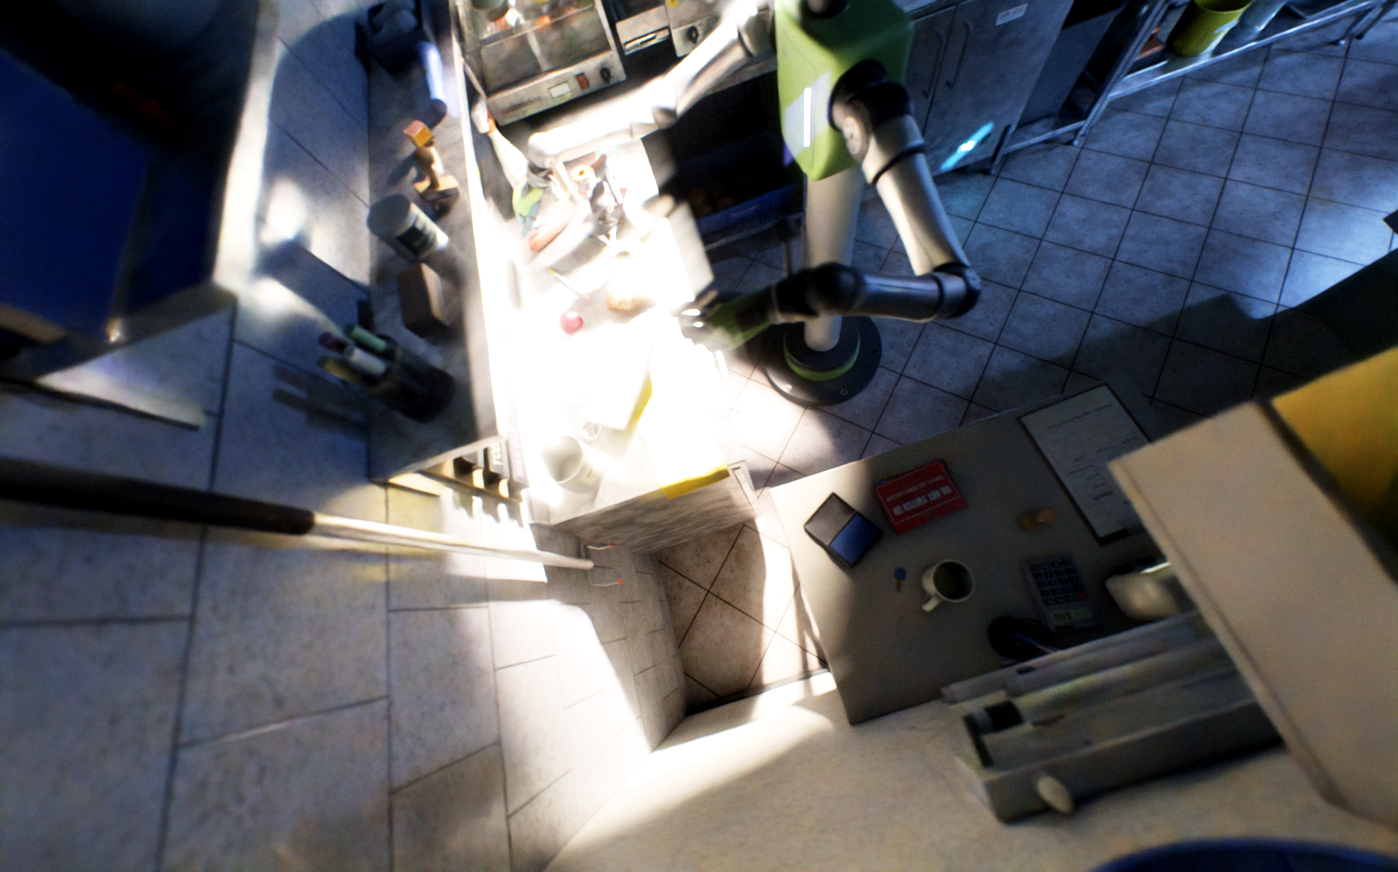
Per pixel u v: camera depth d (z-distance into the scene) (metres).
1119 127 2.233
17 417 0.338
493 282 1.217
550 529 1.077
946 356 1.982
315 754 0.455
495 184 1.416
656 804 0.827
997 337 1.974
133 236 0.337
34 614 0.317
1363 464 0.338
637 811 0.822
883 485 1.049
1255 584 0.351
